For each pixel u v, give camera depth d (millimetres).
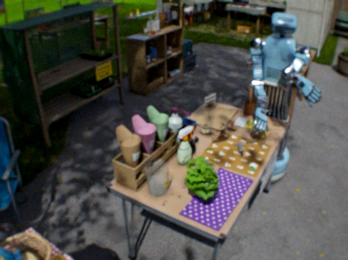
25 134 3303
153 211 1449
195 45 6420
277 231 2143
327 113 3786
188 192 1535
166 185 1496
